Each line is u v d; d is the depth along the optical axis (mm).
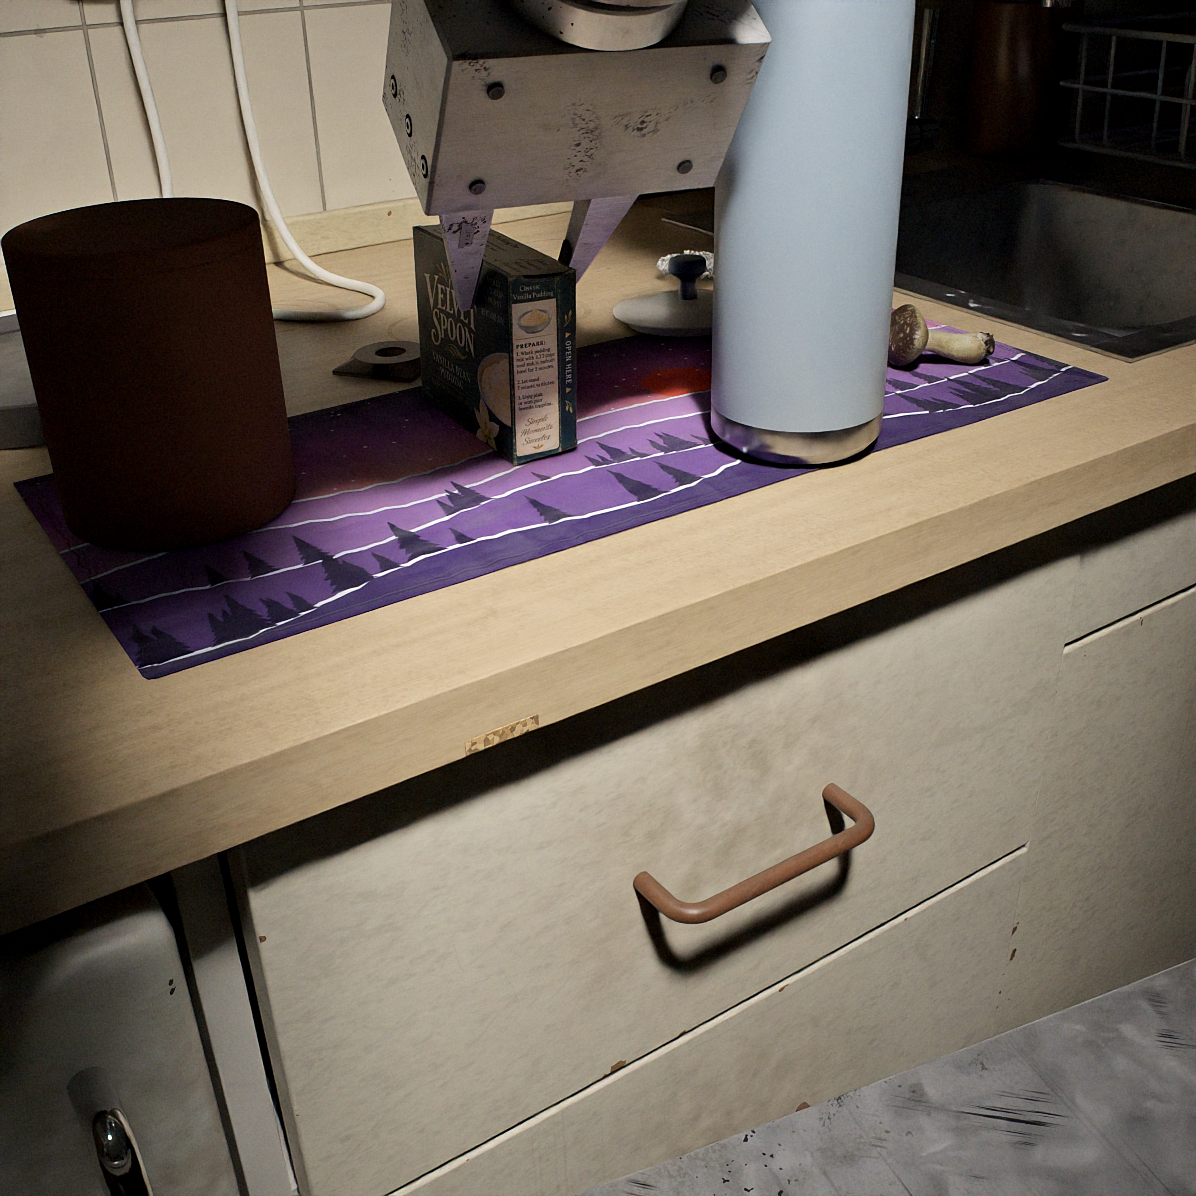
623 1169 655
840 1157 367
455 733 448
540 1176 617
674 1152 675
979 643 643
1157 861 877
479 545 530
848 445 582
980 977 789
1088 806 787
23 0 797
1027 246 1142
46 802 389
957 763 676
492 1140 589
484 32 433
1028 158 1212
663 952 600
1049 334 750
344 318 812
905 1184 358
